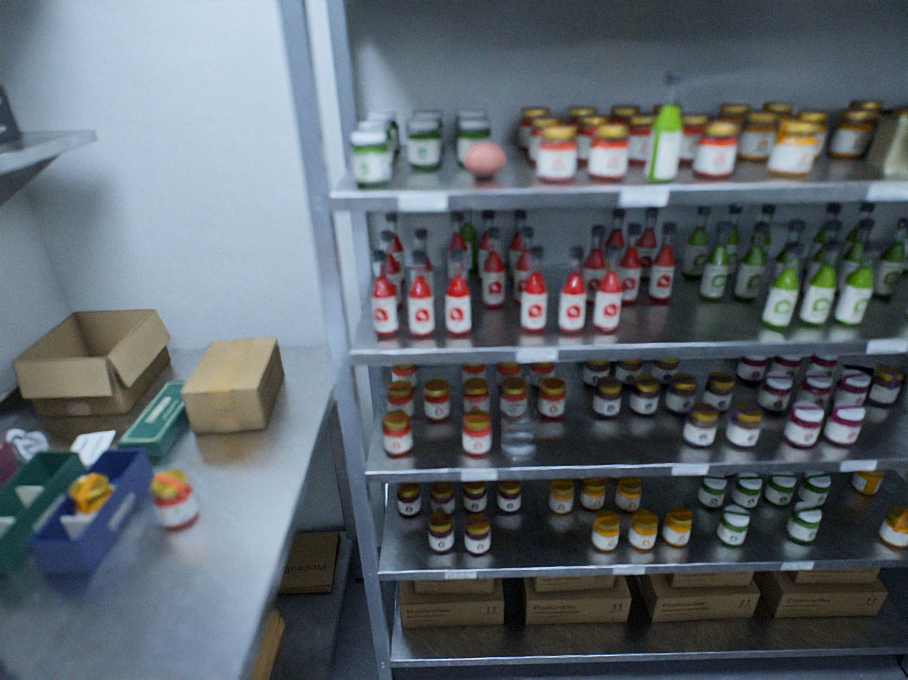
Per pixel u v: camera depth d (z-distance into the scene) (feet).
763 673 5.395
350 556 5.880
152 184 4.434
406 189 3.129
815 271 3.988
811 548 4.650
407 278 4.552
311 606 5.299
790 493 4.965
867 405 4.594
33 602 2.847
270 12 3.883
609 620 5.369
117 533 3.211
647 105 4.211
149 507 3.400
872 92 4.192
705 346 3.552
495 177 3.335
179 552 3.103
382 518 6.228
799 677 5.356
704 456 4.095
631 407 4.563
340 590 5.444
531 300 3.601
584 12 3.913
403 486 4.968
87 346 4.787
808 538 4.664
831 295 3.615
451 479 4.055
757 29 3.980
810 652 5.131
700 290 4.127
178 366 4.819
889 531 4.621
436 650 5.176
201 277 4.819
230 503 3.417
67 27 3.907
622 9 3.908
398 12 3.895
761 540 4.731
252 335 5.097
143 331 4.438
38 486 3.495
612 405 4.441
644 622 5.379
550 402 4.430
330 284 3.308
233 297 4.913
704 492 5.008
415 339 3.666
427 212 4.577
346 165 4.163
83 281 4.819
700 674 5.397
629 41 4.004
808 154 3.143
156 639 2.662
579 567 4.532
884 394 4.531
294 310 4.983
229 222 4.591
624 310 3.977
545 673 5.433
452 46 4.001
